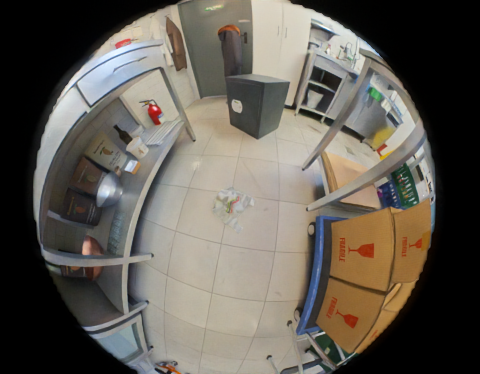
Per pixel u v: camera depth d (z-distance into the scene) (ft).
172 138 1.979
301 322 0.778
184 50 1.733
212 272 1.654
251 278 1.576
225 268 1.677
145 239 1.918
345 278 0.697
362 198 1.181
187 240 1.905
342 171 1.428
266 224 1.947
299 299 1.283
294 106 3.947
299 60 1.495
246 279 1.575
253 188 2.249
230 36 1.030
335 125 1.033
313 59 1.090
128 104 1.488
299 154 2.573
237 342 0.939
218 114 3.644
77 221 0.701
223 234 1.926
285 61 1.727
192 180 2.428
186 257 1.773
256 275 1.592
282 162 2.479
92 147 0.935
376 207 1.068
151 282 1.518
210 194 2.257
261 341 0.913
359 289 0.412
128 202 1.410
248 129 2.777
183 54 1.873
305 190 2.154
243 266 1.676
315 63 1.187
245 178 2.353
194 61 2.615
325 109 2.733
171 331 0.989
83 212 0.864
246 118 2.483
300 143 2.753
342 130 3.245
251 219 2.004
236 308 1.338
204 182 2.382
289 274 1.533
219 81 3.828
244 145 2.767
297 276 1.494
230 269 1.666
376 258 0.387
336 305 0.575
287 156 2.552
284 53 1.432
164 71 0.942
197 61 2.638
